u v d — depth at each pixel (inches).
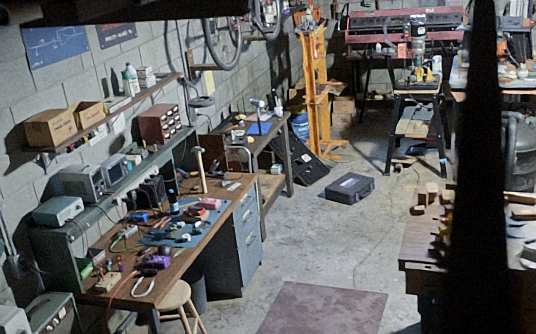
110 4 46.88
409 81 208.28
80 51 128.47
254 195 162.92
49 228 113.28
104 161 129.32
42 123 109.86
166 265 121.97
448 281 8.61
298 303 154.31
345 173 225.44
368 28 279.67
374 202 201.23
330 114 273.79
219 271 158.22
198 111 184.15
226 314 153.65
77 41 127.38
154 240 133.01
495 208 10.39
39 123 110.03
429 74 207.68
